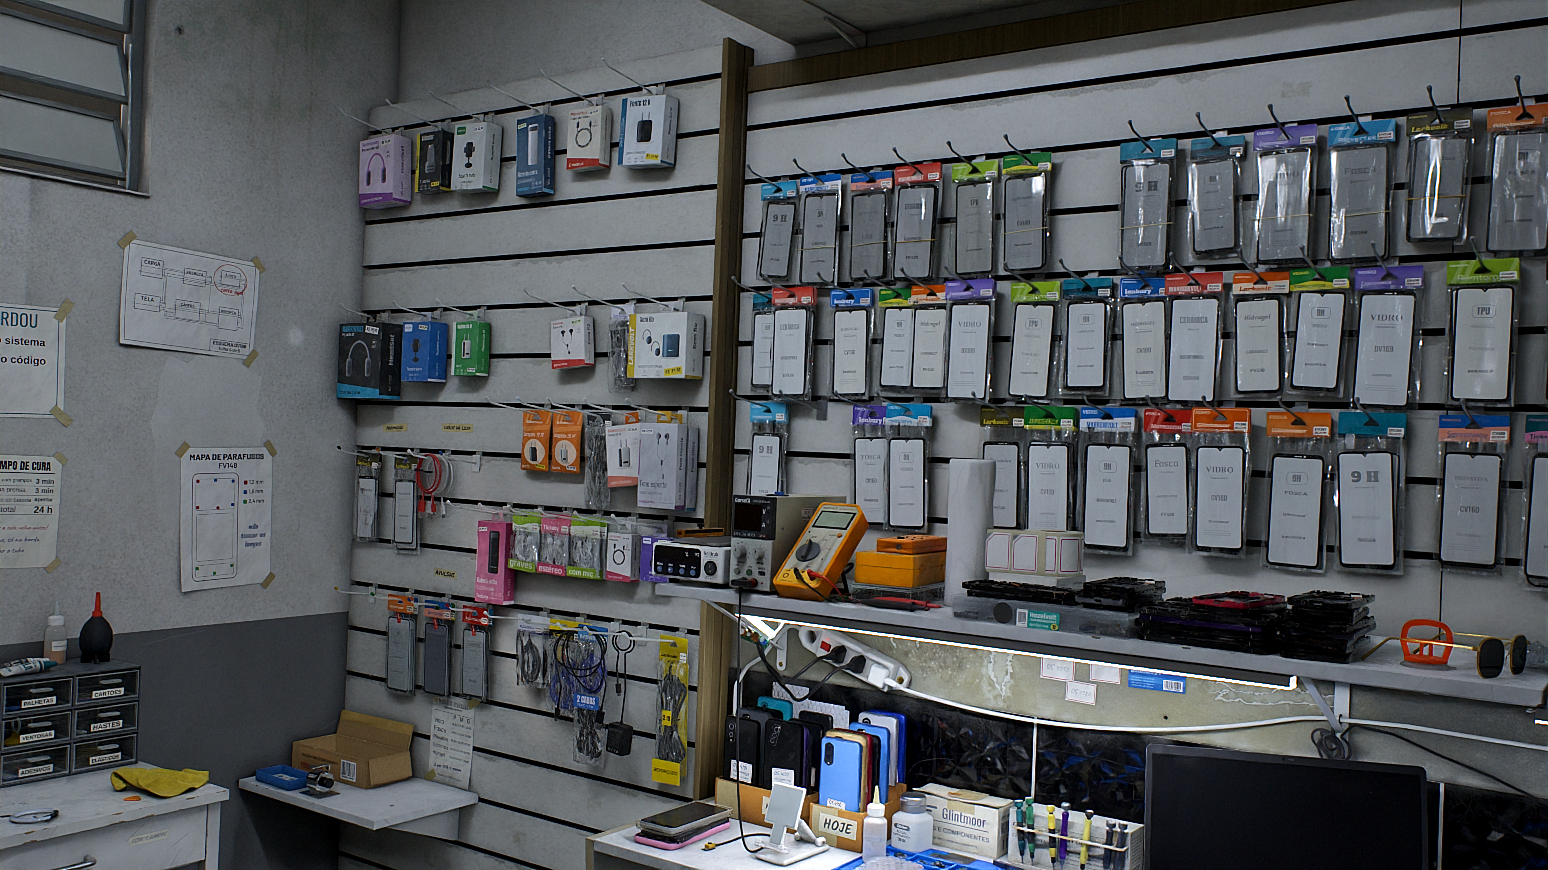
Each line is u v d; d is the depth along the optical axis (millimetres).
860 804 2114
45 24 2520
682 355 2405
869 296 2302
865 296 2307
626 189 2580
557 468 2630
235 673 2808
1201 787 1782
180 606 2701
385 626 2963
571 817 2615
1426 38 1830
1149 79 2040
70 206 2497
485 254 2808
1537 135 1723
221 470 2766
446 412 2865
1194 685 1991
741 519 2062
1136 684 2041
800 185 2383
